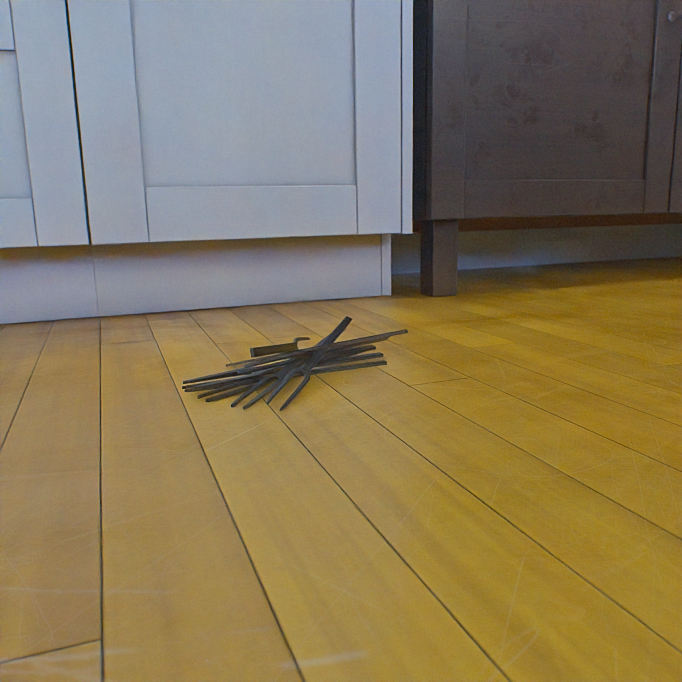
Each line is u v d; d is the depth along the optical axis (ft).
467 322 2.748
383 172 3.148
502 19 3.207
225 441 1.401
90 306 3.032
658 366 1.956
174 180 2.828
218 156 2.876
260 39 2.843
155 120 2.753
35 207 2.632
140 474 1.235
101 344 2.450
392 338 2.449
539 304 3.192
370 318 2.893
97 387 1.852
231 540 0.982
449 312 3.011
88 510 1.089
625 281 4.034
